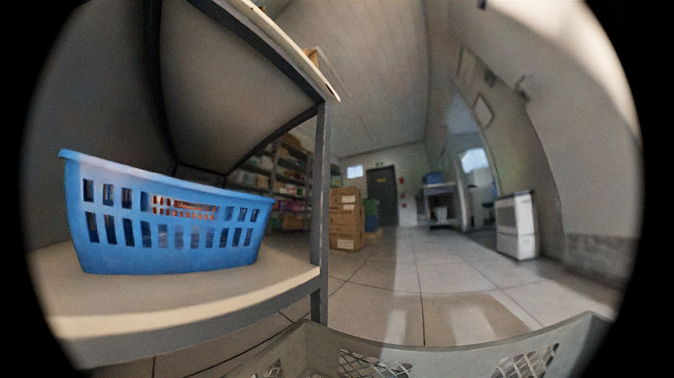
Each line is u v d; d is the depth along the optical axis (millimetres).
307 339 154
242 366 51
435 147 2543
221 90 220
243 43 127
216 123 339
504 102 345
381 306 363
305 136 3695
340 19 863
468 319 151
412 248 1127
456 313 199
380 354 96
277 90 265
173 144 380
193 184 97
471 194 1437
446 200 2239
